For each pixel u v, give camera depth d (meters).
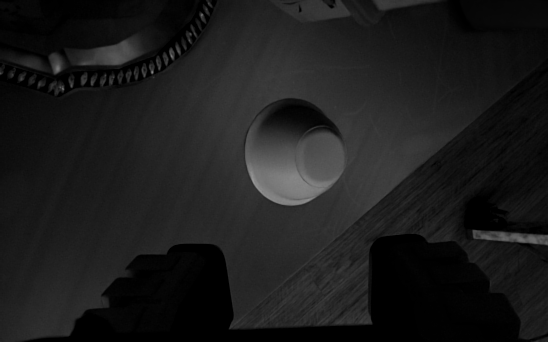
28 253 0.193
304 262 0.248
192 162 0.210
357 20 0.079
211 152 0.212
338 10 0.084
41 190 0.188
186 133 0.205
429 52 0.244
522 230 1.333
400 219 1.375
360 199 0.252
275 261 0.241
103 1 0.143
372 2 0.076
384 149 0.249
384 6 0.075
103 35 0.162
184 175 0.210
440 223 1.442
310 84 0.222
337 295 1.357
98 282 0.207
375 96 0.238
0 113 0.175
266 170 0.211
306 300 1.317
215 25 0.198
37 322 0.201
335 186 0.243
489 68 0.263
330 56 0.223
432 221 1.427
